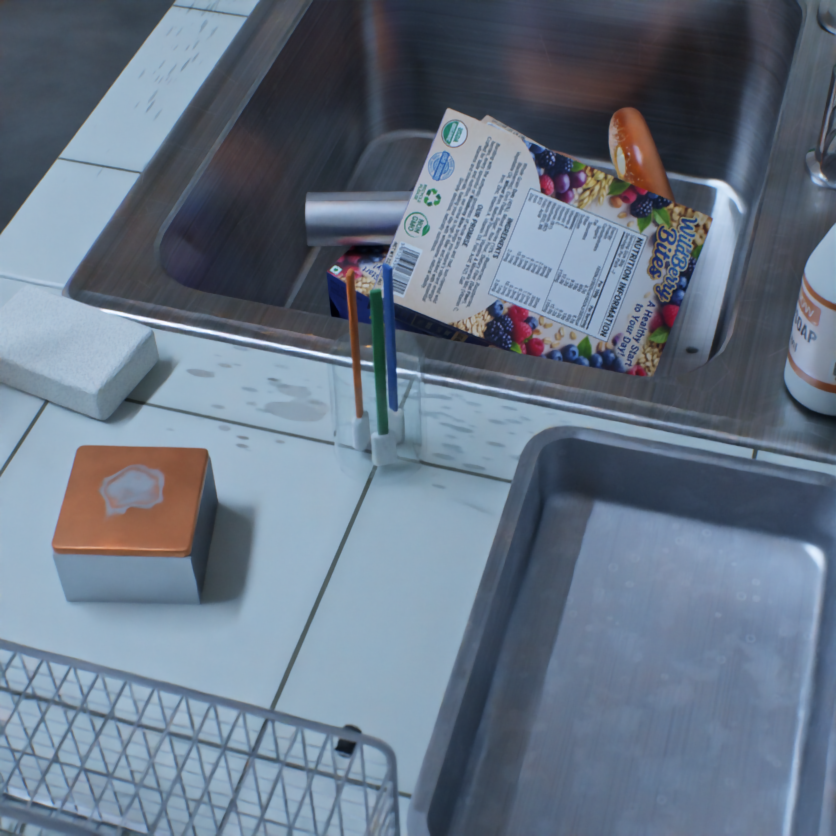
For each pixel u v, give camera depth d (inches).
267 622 30.72
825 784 25.73
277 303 47.76
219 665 30.04
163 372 35.69
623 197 41.46
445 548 31.89
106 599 31.10
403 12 51.16
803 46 44.02
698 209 50.95
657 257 41.37
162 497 30.72
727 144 50.82
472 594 31.06
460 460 33.57
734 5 47.58
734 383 34.83
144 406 34.94
